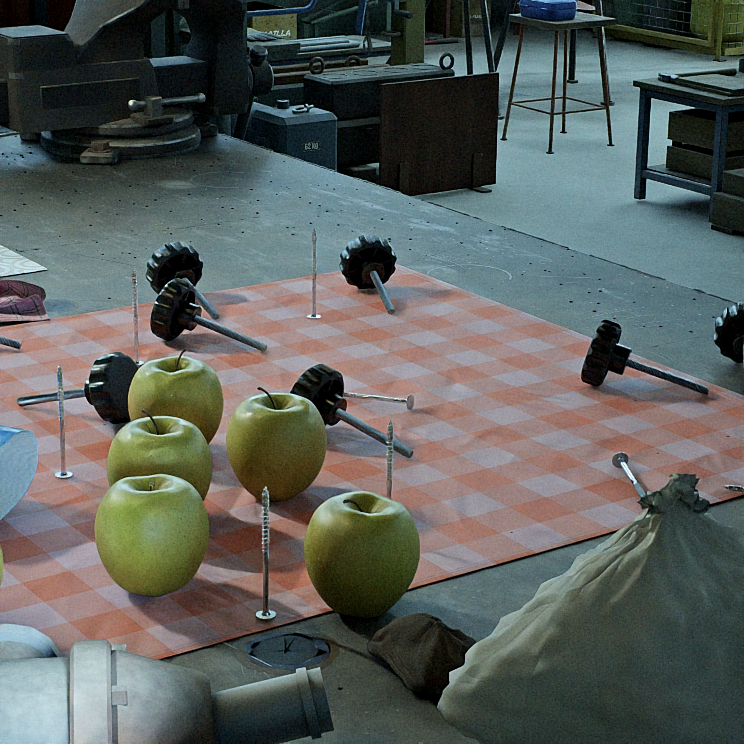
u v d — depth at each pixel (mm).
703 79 6406
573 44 8874
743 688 1056
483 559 1342
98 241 2189
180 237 2212
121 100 2633
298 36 10114
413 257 2138
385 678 1172
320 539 1225
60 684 947
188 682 965
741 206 6137
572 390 1698
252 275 2057
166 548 1243
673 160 6563
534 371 1749
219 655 1198
